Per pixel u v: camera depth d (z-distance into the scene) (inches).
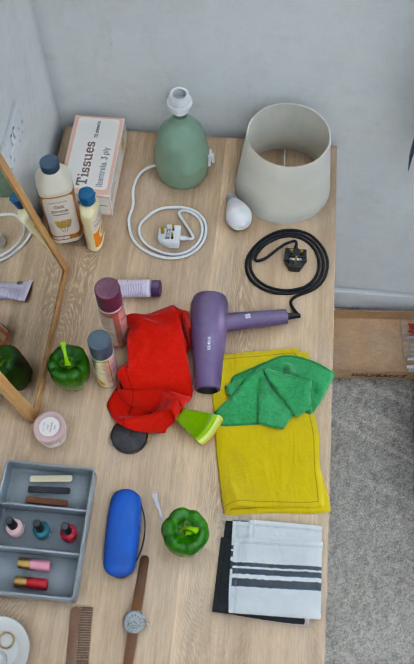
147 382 62.06
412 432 93.70
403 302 99.14
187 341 64.78
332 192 73.11
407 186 80.94
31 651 54.24
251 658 54.24
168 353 62.76
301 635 54.99
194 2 63.57
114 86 72.41
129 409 62.70
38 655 54.13
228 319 64.20
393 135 74.75
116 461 60.79
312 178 67.68
